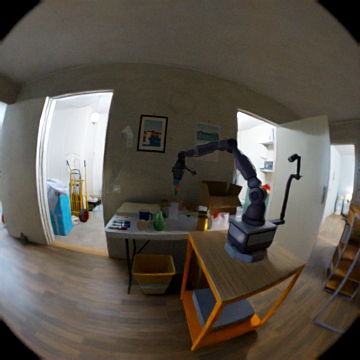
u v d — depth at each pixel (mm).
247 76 1258
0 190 706
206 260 533
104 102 2243
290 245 1292
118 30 631
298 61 642
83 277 897
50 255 967
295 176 618
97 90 1125
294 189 1382
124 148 1288
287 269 385
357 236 621
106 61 1065
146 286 867
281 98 1476
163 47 955
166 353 356
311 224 1045
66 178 2367
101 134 2968
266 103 1577
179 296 933
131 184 1345
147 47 941
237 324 498
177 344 438
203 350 379
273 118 1629
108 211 1323
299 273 385
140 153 1328
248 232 481
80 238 1561
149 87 1252
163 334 520
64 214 1533
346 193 2414
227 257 550
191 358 318
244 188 3559
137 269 993
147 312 714
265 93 1511
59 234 1432
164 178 1407
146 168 1358
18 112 729
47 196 1332
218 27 619
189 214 1234
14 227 840
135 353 318
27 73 595
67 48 619
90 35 583
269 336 358
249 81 1352
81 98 1882
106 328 460
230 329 468
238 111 1541
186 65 1264
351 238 733
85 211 2147
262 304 715
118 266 1230
